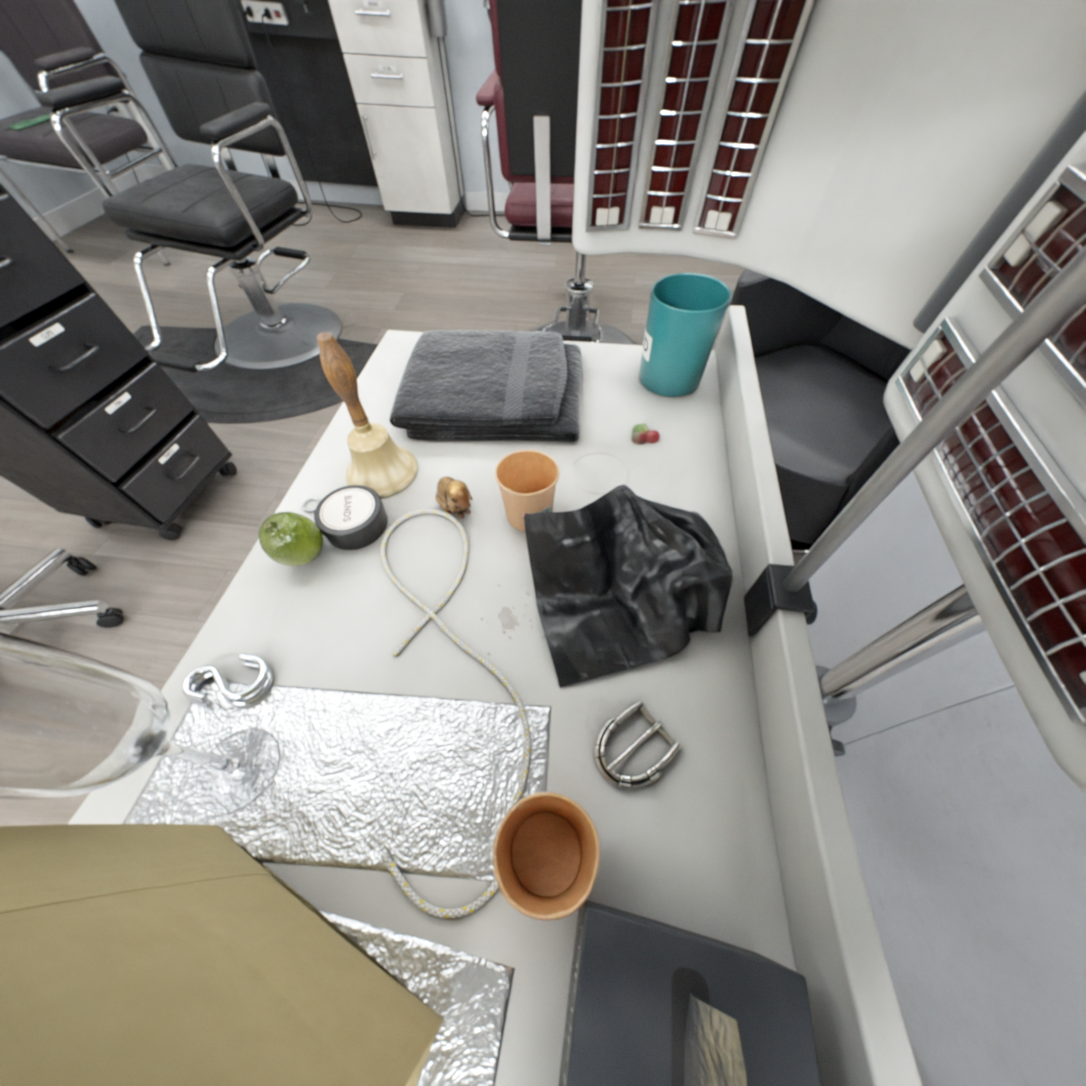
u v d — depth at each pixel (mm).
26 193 2594
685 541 399
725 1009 223
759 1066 214
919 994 700
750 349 533
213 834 303
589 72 385
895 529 821
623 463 516
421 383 546
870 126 347
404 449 522
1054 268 227
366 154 2832
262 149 1768
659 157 422
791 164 391
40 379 1075
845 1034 232
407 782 334
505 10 1058
